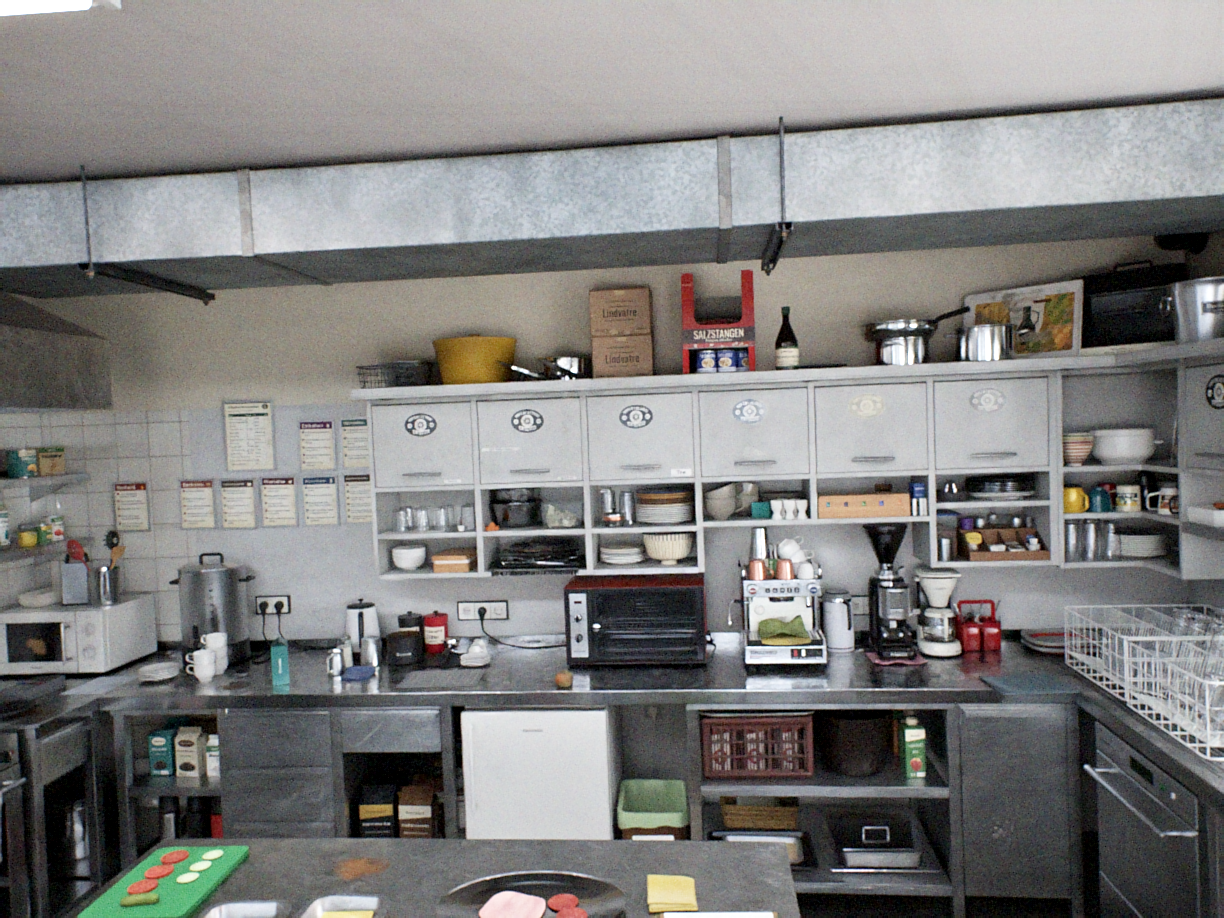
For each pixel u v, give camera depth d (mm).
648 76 1915
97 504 4134
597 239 2344
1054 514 3424
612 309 3658
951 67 1941
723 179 2250
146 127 2122
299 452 4015
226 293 4024
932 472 3461
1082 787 3754
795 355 3460
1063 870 3122
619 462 3582
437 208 2331
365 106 2029
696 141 2256
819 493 3796
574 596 3532
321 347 3992
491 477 3637
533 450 3615
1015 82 2048
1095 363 3236
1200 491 3108
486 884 1908
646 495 3628
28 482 3728
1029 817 3125
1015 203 2187
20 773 3114
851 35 1755
